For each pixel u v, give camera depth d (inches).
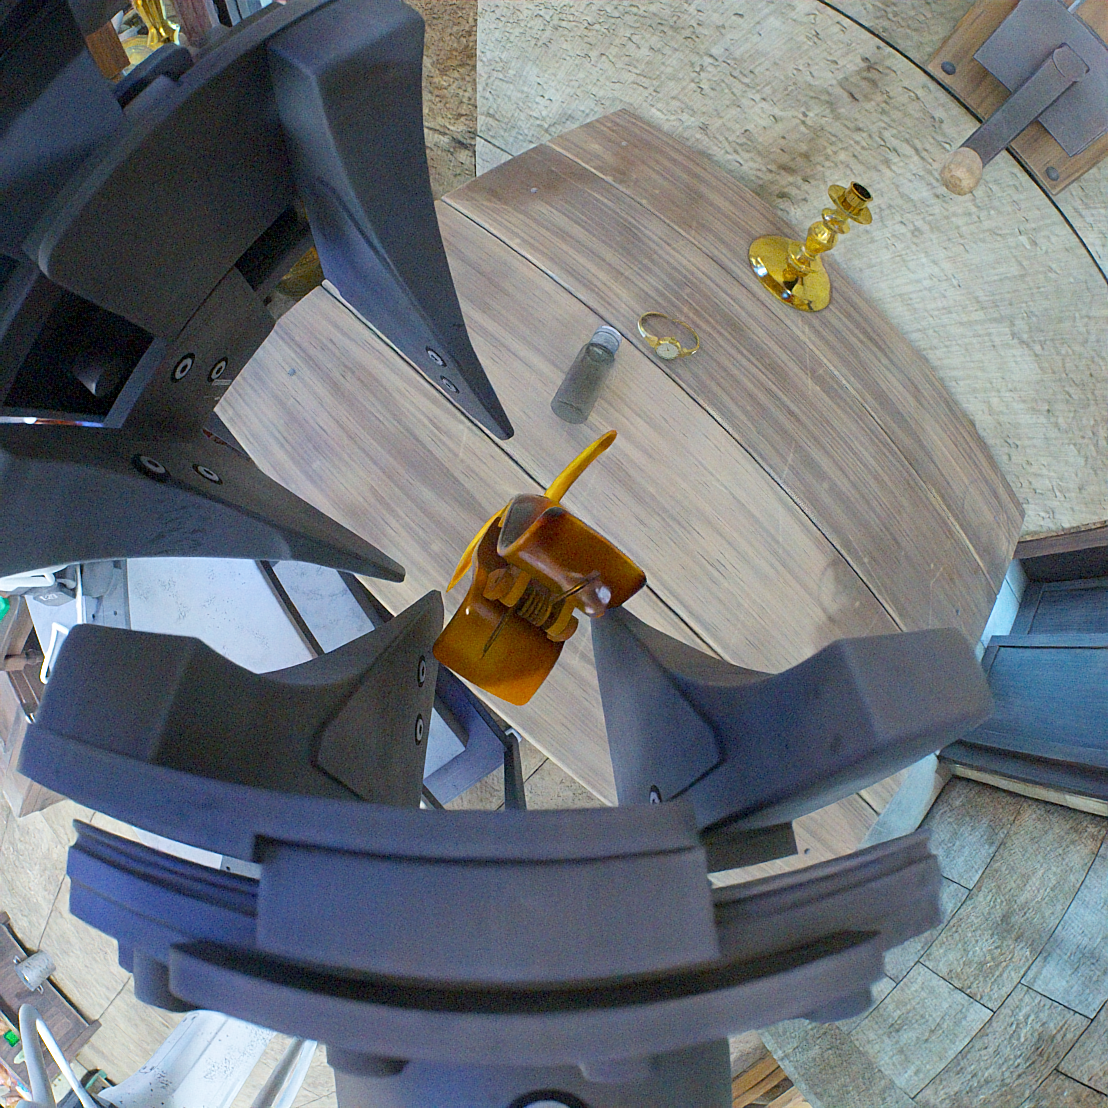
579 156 18.75
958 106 8.76
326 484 15.59
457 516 16.06
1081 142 4.14
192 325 2.92
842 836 16.49
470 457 16.35
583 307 17.59
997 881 33.95
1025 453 18.70
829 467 18.21
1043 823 33.61
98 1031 26.25
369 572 4.86
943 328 18.36
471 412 5.55
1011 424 18.46
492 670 5.14
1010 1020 16.56
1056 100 3.56
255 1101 2.64
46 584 9.07
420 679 4.50
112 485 2.08
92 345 2.26
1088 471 15.24
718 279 18.66
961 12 4.58
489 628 5.06
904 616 17.98
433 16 19.12
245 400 15.48
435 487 16.08
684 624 16.69
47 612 13.53
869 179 15.15
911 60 8.73
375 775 3.06
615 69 18.21
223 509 3.12
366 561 4.77
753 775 2.03
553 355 17.18
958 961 29.63
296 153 2.18
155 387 2.98
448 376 4.78
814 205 18.69
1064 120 4.07
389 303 3.87
